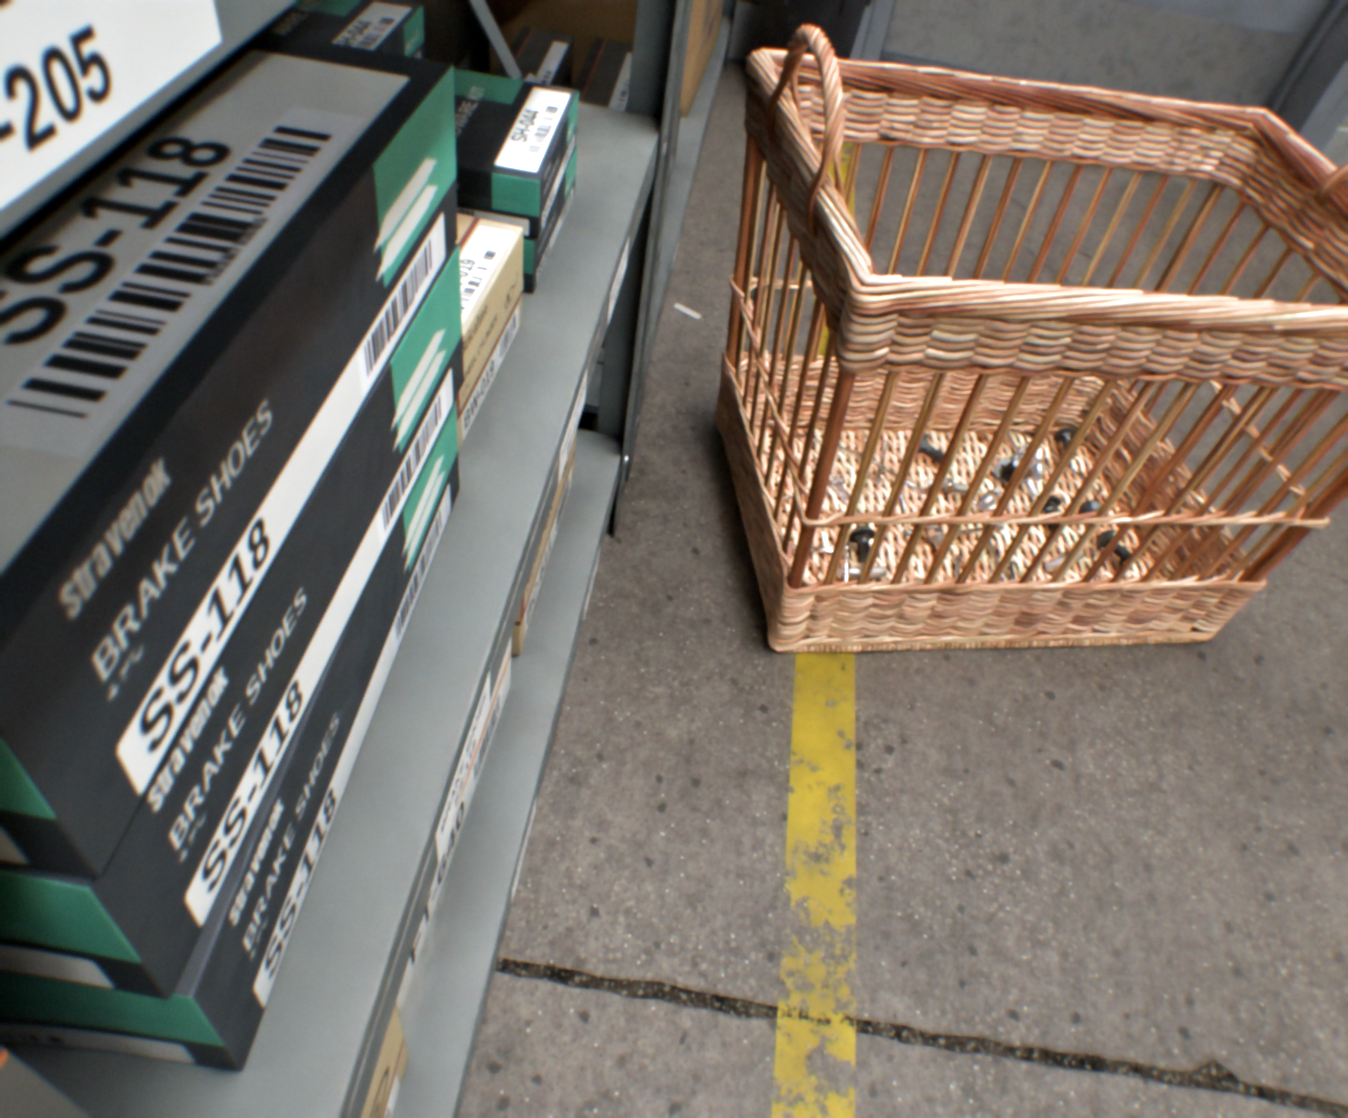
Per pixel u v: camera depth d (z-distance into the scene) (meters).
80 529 0.169
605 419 1.006
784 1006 0.768
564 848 0.831
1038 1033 0.781
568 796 0.864
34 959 0.228
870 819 0.892
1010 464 1.200
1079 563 1.154
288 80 0.298
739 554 1.096
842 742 0.944
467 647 0.404
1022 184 1.881
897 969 0.801
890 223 1.688
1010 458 1.254
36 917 0.207
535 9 1.533
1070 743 0.984
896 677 1.009
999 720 0.991
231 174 0.256
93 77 0.095
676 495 1.147
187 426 0.196
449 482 0.439
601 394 0.983
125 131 0.102
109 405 0.191
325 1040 0.297
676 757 0.906
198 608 0.215
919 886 0.854
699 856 0.843
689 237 1.555
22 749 0.160
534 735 0.762
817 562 1.098
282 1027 0.297
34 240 0.224
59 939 0.215
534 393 0.522
